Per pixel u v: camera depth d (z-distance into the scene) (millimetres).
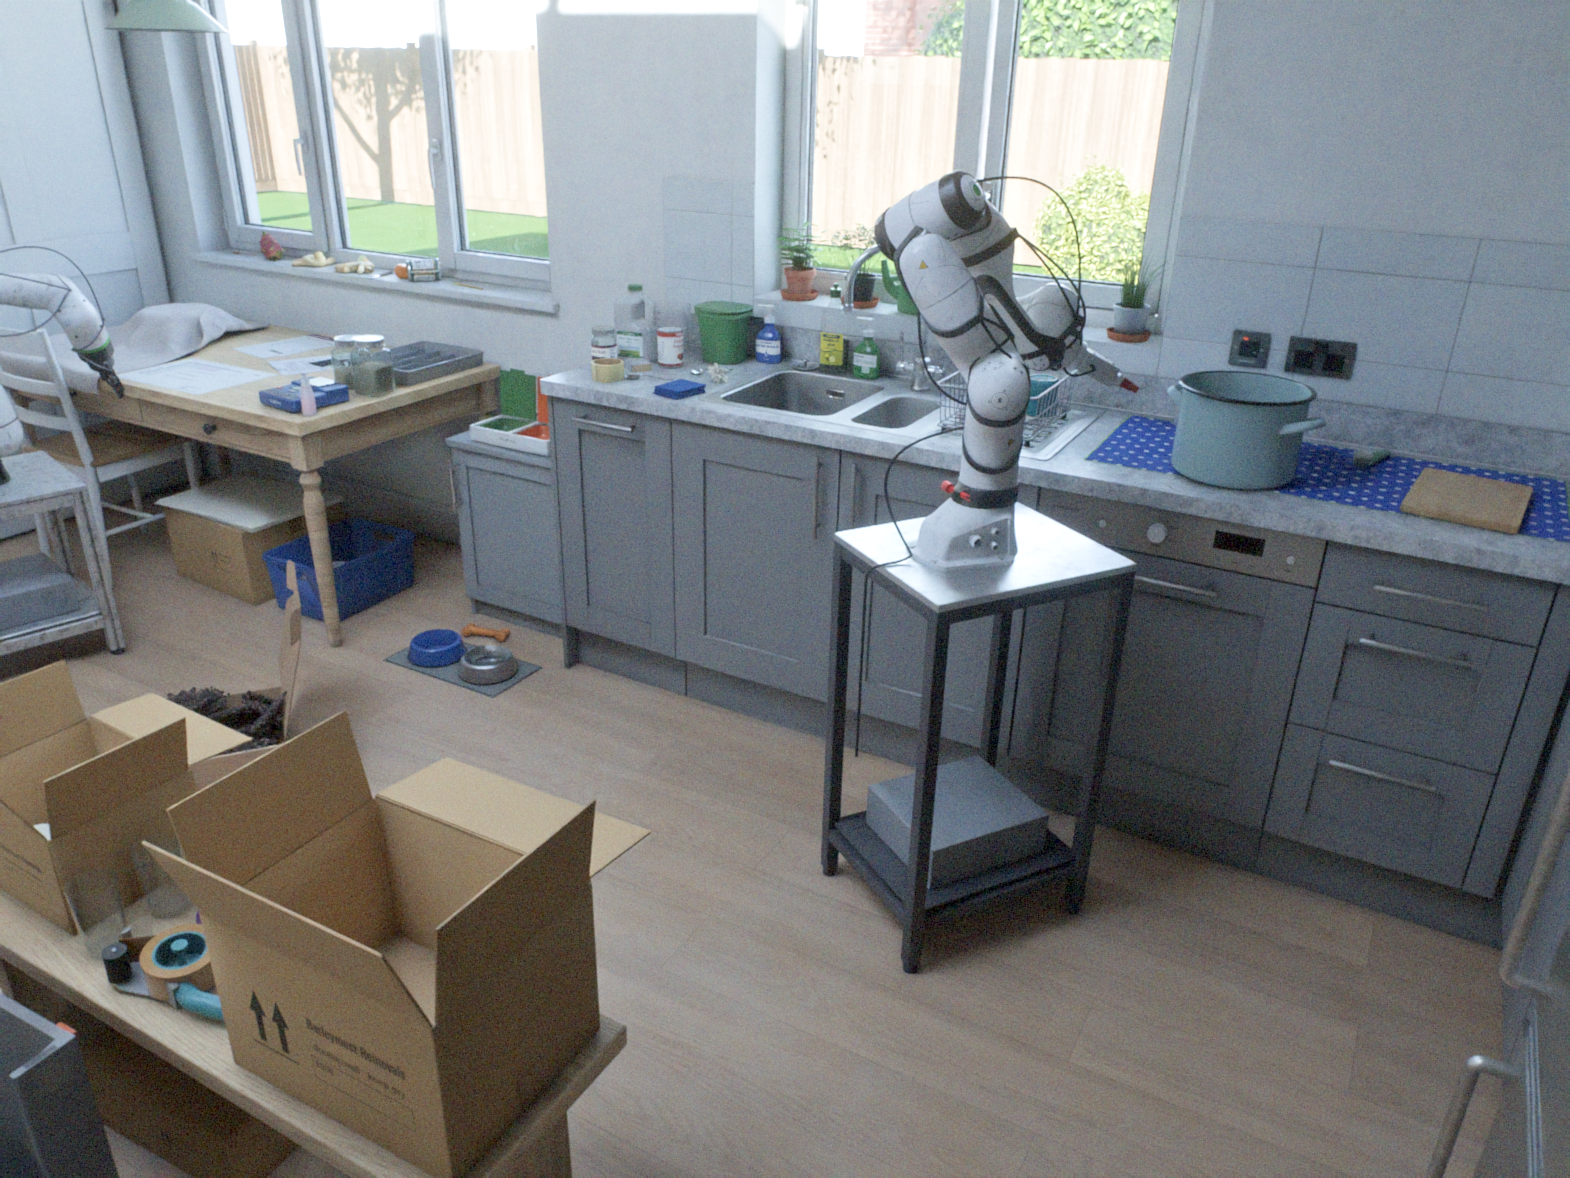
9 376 3849
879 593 2922
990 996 2355
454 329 4120
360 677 3507
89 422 4610
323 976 1393
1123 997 2360
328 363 3961
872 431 2806
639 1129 2045
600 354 3287
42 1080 1547
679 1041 2230
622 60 3415
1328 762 2501
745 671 3222
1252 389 2610
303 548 3998
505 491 3625
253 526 3838
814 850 2780
